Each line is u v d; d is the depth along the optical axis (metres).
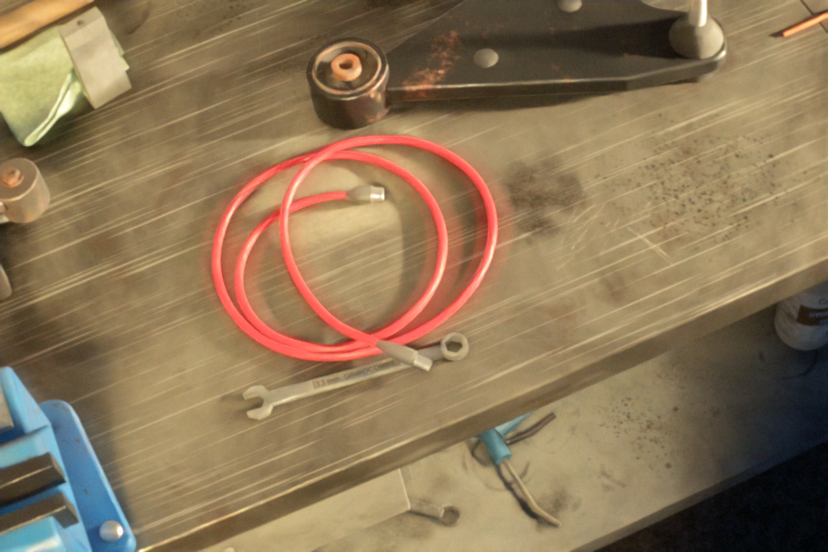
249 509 1.043
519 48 1.215
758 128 1.187
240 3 1.330
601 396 1.817
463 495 1.760
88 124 1.266
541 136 1.205
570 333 1.096
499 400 1.071
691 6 1.164
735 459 1.747
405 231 1.165
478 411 1.068
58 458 0.953
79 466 1.056
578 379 1.093
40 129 1.255
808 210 1.136
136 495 1.056
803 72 1.216
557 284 1.122
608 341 1.089
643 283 1.114
